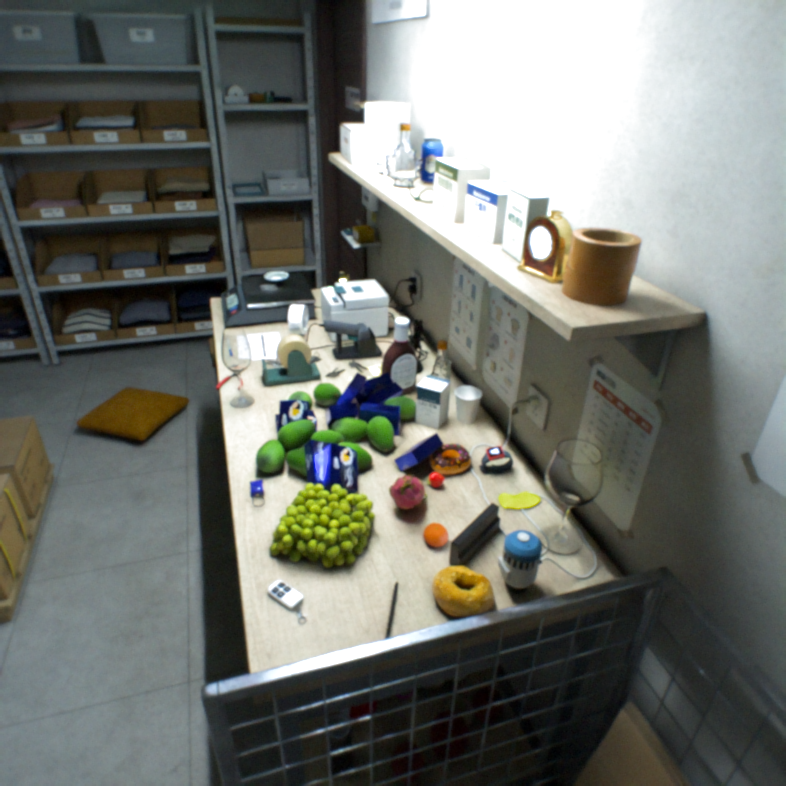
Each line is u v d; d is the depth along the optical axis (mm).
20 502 2296
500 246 1171
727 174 821
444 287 1913
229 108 3362
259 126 3855
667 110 910
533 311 922
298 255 3940
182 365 3802
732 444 877
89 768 1653
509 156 1397
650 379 1026
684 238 913
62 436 3079
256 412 1653
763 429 820
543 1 1181
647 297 936
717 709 978
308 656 987
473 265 1113
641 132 970
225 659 1967
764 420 818
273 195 3703
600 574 1157
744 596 892
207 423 3216
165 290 4162
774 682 858
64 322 3811
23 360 3819
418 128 1943
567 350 1272
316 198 3758
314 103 3543
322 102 3309
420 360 1949
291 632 1027
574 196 1172
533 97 1264
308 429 1448
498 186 1199
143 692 1858
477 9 1448
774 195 757
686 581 1011
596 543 1233
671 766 997
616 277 878
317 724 1563
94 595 2185
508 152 1399
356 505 1227
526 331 1432
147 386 3556
